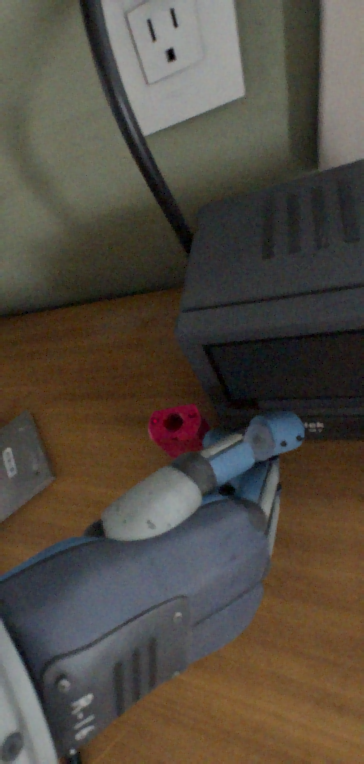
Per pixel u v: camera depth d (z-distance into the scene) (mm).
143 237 294
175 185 248
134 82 196
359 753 131
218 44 177
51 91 211
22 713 67
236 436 126
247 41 177
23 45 195
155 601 88
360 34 158
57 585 84
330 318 108
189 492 108
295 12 166
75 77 203
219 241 149
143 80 194
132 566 89
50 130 230
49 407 299
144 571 90
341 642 149
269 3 165
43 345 351
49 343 349
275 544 177
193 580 93
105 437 258
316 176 147
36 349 352
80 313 355
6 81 211
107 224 288
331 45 163
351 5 151
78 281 356
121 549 93
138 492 107
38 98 215
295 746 138
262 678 152
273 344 123
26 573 88
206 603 96
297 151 216
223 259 142
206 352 135
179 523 102
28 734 66
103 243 307
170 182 247
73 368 314
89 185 260
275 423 130
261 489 121
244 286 129
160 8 168
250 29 174
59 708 76
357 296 107
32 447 273
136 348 295
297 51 178
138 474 230
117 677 82
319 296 113
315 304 112
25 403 314
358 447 186
